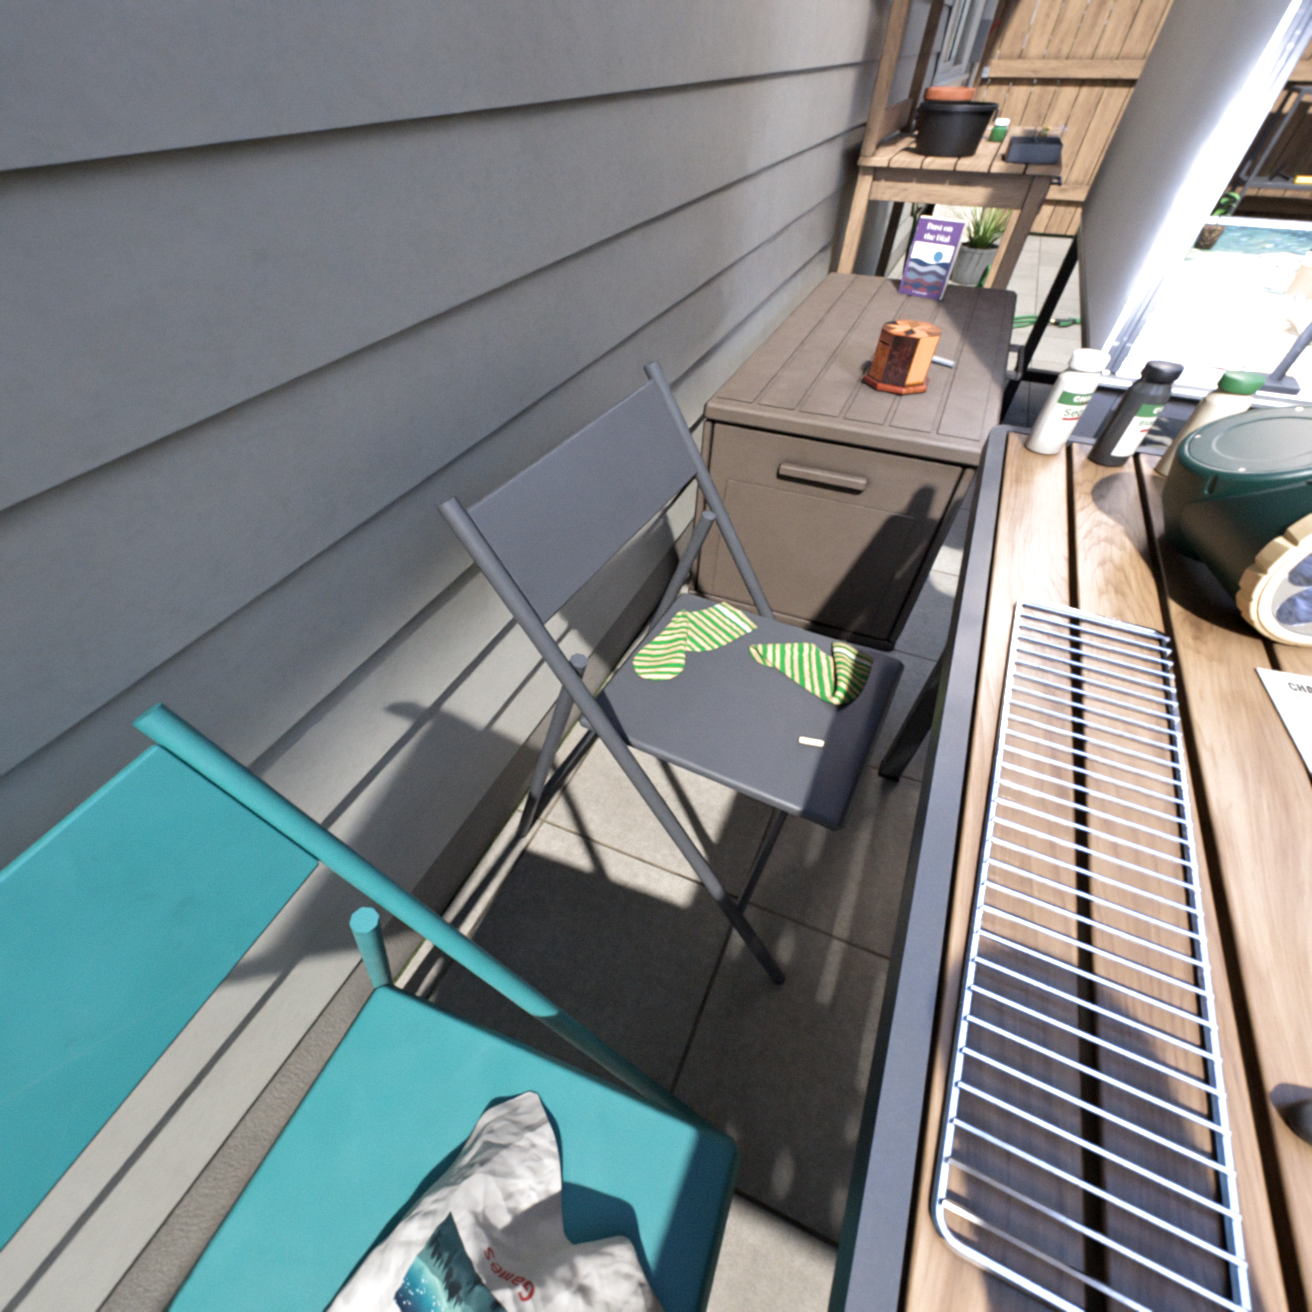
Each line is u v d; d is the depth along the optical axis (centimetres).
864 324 162.8
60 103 33.6
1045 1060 33.7
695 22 90.0
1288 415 59.5
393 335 60.1
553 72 66.8
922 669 152.6
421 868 97.8
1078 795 46.6
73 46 33.5
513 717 111.3
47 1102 34.8
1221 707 51.4
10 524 38.3
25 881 35.2
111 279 38.6
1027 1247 27.8
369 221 53.3
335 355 53.8
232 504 50.4
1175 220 86.5
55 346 37.0
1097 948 37.8
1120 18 395.1
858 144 208.9
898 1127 31.6
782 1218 81.7
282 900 45.7
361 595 66.9
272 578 55.5
